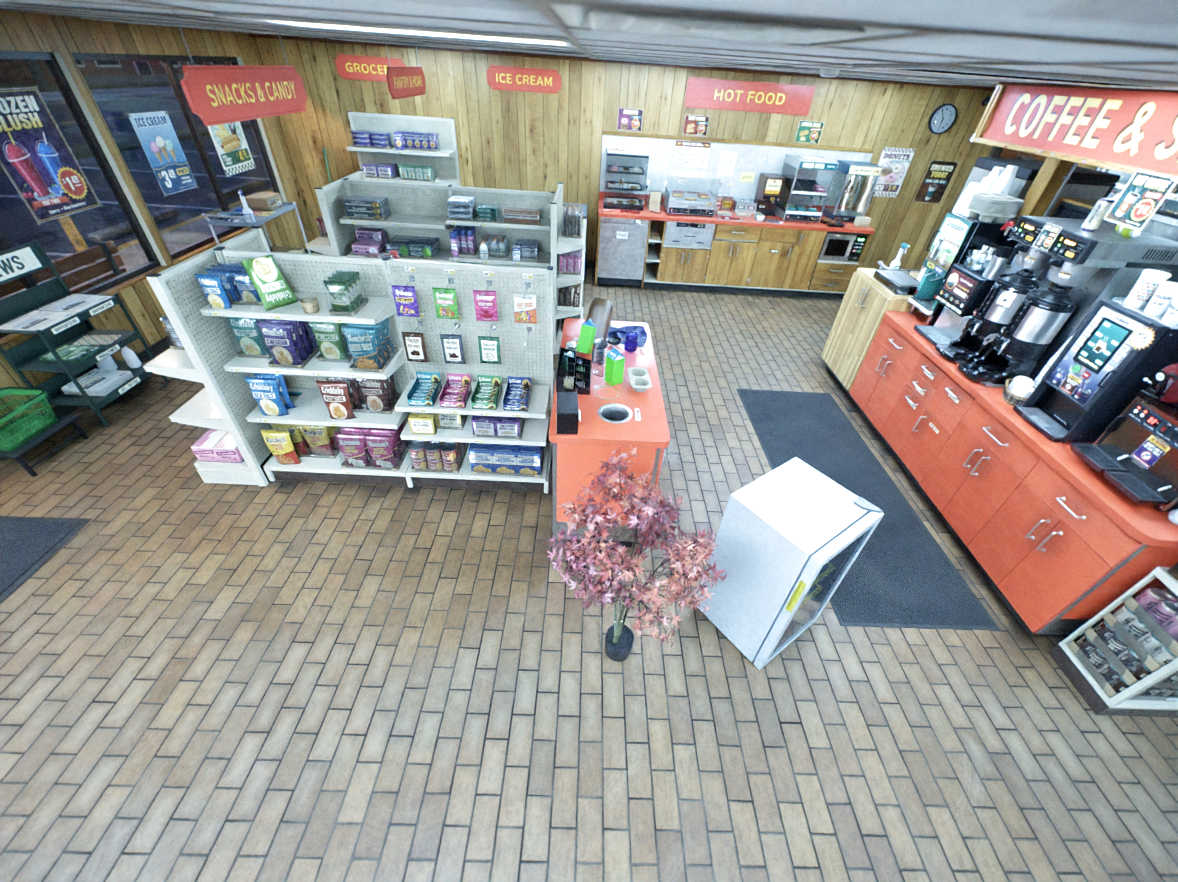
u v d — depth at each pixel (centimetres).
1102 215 247.4
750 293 642.4
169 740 197.7
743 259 606.6
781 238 590.3
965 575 288.8
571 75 549.8
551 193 424.7
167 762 191.7
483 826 181.4
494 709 214.2
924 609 267.8
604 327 295.7
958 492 301.5
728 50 163.2
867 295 409.7
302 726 204.5
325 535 285.1
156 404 376.5
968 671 241.0
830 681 233.0
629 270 618.5
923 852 182.8
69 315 325.4
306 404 302.5
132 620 237.1
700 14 69.1
